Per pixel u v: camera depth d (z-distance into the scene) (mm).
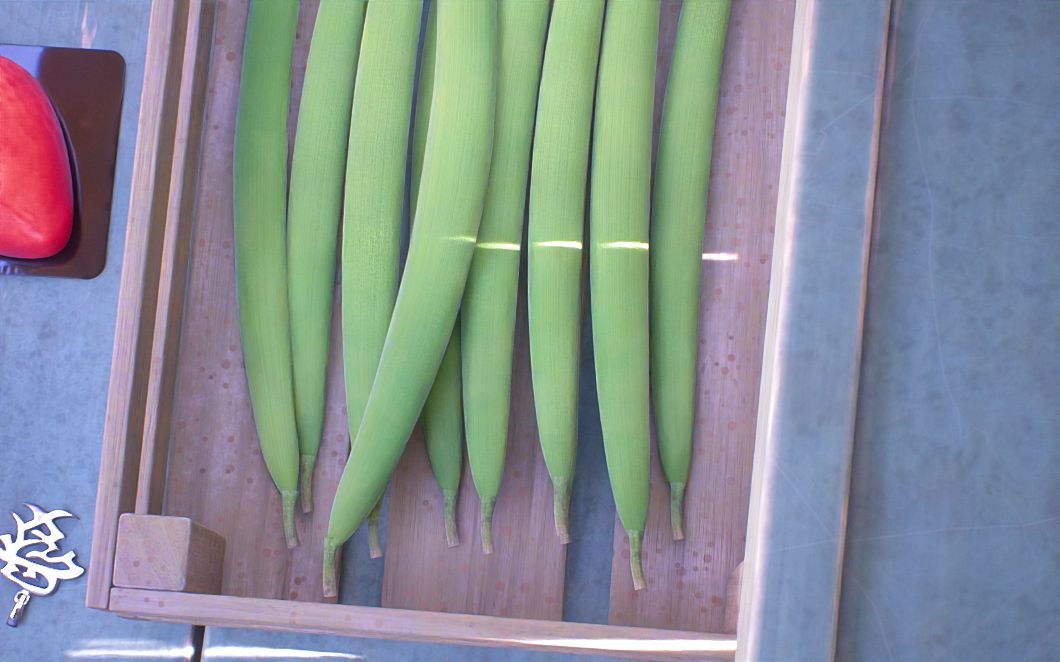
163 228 665
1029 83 304
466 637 622
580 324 700
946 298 300
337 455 695
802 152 297
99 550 629
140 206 647
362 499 668
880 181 303
